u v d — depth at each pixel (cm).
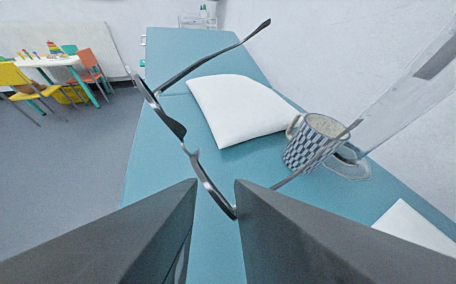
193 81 46.5
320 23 44.1
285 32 59.5
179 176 24.6
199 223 19.0
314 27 46.5
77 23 116.5
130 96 159.5
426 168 28.0
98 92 163.4
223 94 34.7
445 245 17.9
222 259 16.1
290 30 56.6
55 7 108.1
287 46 60.4
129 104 144.7
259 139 34.2
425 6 23.5
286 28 58.4
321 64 47.4
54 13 110.4
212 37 79.8
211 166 26.8
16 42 108.6
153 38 67.9
